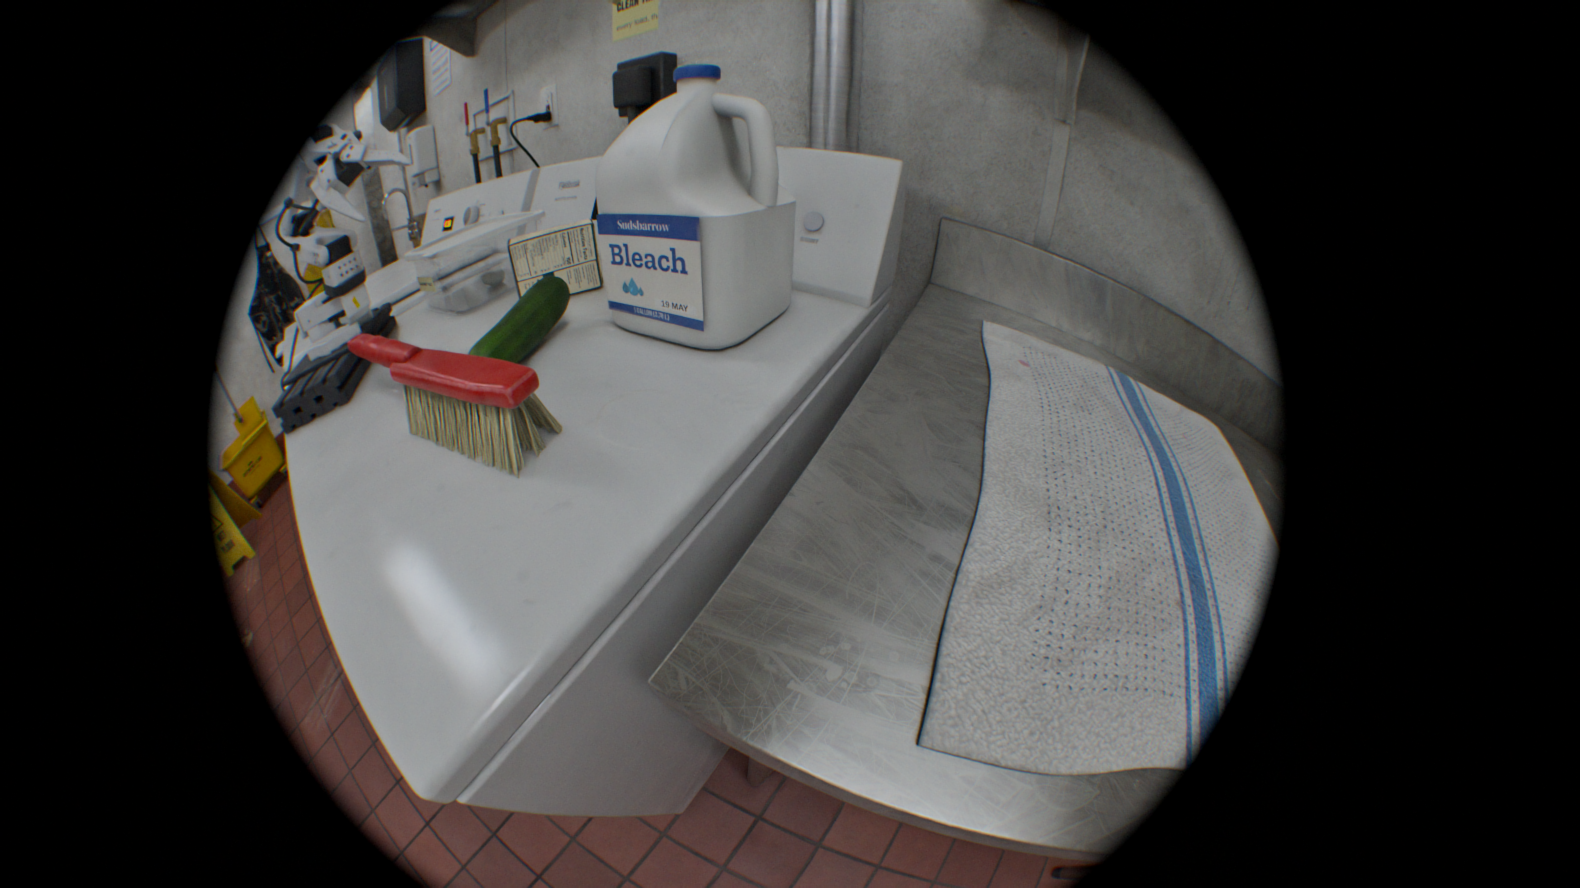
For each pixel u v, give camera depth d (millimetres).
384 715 118
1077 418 291
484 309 470
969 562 191
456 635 159
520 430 247
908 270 570
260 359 1245
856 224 417
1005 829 95
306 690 680
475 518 214
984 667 148
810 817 704
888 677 155
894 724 139
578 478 241
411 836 489
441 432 257
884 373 333
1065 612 164
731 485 281
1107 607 161
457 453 256
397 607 163
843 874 582
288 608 880
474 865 493
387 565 182
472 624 165
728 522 292
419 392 255
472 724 128
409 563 185
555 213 626
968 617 168
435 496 225
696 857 624
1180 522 198
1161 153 235
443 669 144
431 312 492
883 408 296
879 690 151
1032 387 322
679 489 236
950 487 238
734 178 320
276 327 1275
